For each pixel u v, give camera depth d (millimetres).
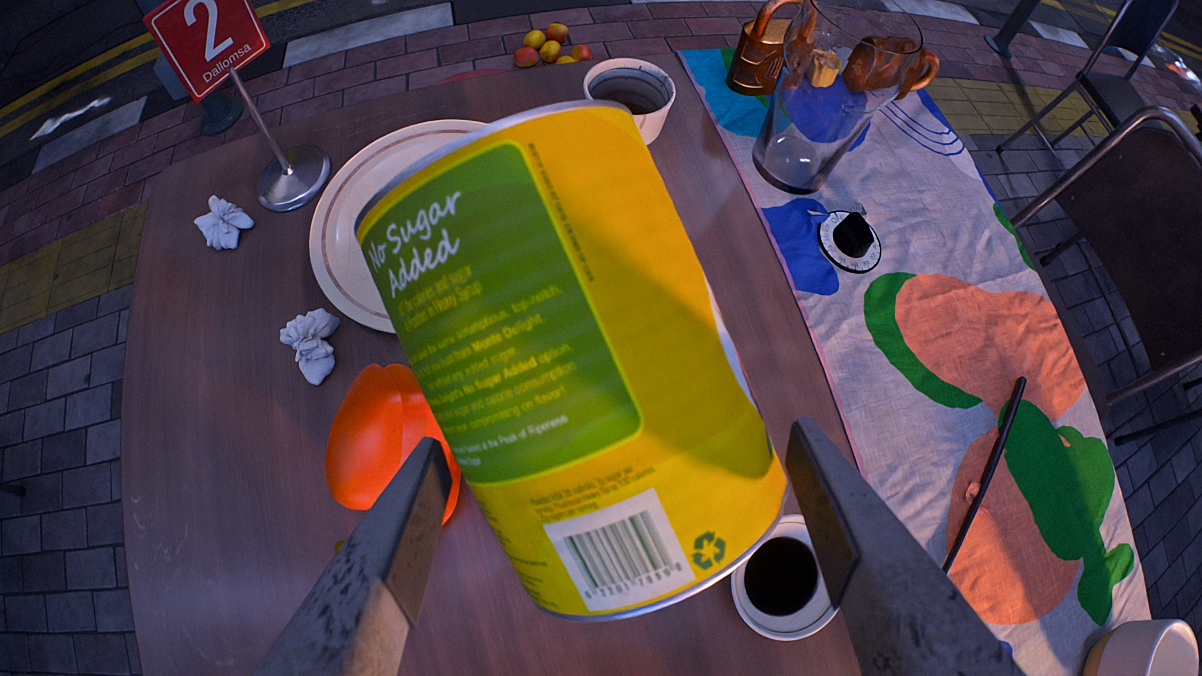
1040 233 1424
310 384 321
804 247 386
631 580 103
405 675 261
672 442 102
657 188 115
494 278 97
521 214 96
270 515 287
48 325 1044
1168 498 1100
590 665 273
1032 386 360
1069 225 1462
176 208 364
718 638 283
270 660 66
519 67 1463
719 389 110
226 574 269
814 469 105
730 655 279
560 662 272
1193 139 442
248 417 308
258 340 329
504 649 273
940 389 352
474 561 291
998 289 392
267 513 287
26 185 1223
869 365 354
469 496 305
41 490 878
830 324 364
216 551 273
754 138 424
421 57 1466
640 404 101
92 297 1094
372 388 252
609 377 99
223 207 345
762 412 337
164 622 249
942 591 71
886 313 371
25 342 1015
